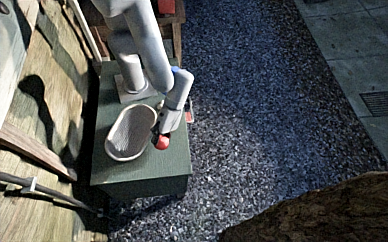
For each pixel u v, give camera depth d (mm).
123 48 884
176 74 779
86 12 1121
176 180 1056
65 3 1047
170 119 845
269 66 2107
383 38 2325
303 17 2475
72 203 853
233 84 1991
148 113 1021
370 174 311
